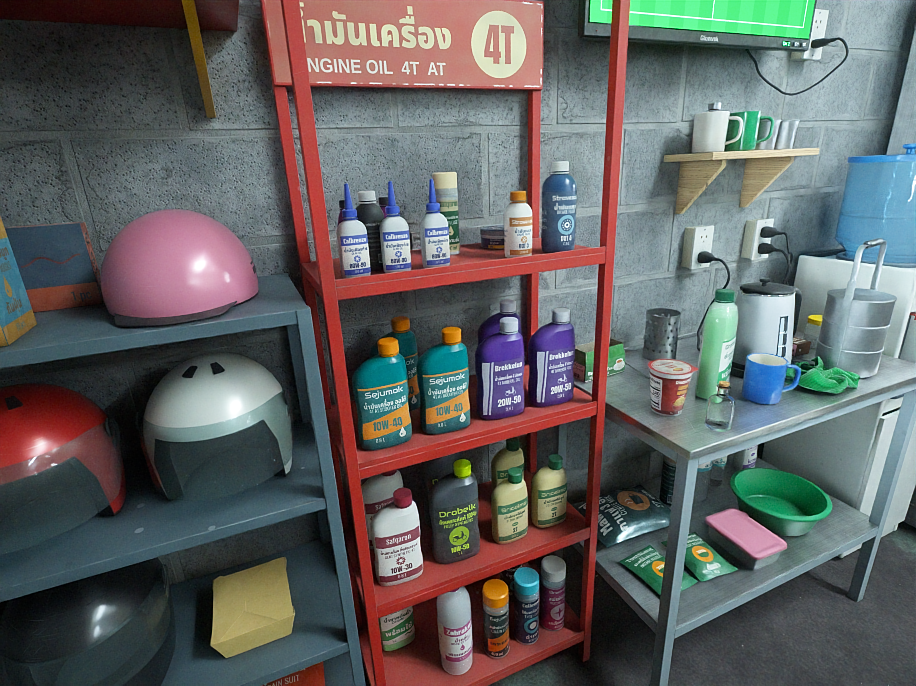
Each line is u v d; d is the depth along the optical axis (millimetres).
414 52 990
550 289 1338
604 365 1074
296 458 991
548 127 1198
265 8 872
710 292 1587
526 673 1338
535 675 1332
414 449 944
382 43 962
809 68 1474
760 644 1387
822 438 1624
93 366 962
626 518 1403
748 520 1373
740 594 1212
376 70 972
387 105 1036
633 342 1516
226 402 803
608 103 912
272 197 1001
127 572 882
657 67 1266
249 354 1071
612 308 1444
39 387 791
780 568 1283
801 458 1701
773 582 1254
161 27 853
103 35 828
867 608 1480
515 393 1057
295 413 1154
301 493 881
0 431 704
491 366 1018
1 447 696
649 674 1321
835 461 1598
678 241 1465
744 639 1404
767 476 1545
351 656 989
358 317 1145
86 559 749
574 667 1348
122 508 863
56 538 797
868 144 1680
